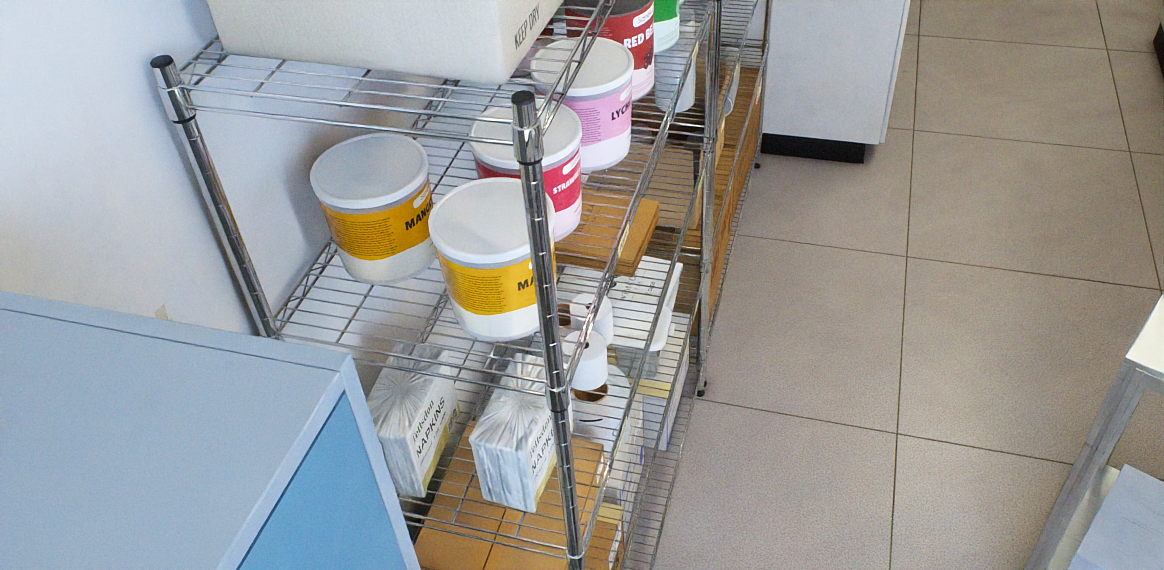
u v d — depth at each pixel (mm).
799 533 2607
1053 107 4020
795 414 2909
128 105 1068
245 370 662
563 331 2288
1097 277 3259
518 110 958
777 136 3840
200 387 653
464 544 1834
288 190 1406
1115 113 3959
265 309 1318
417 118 1744
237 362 668
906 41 4497
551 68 1523
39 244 975
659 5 1793
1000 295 3226
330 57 1079
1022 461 2732
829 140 3785
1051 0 4696
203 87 1074
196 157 1140
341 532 693
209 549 557
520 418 1508
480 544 1831
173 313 1194
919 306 3213
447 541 1841
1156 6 4586
